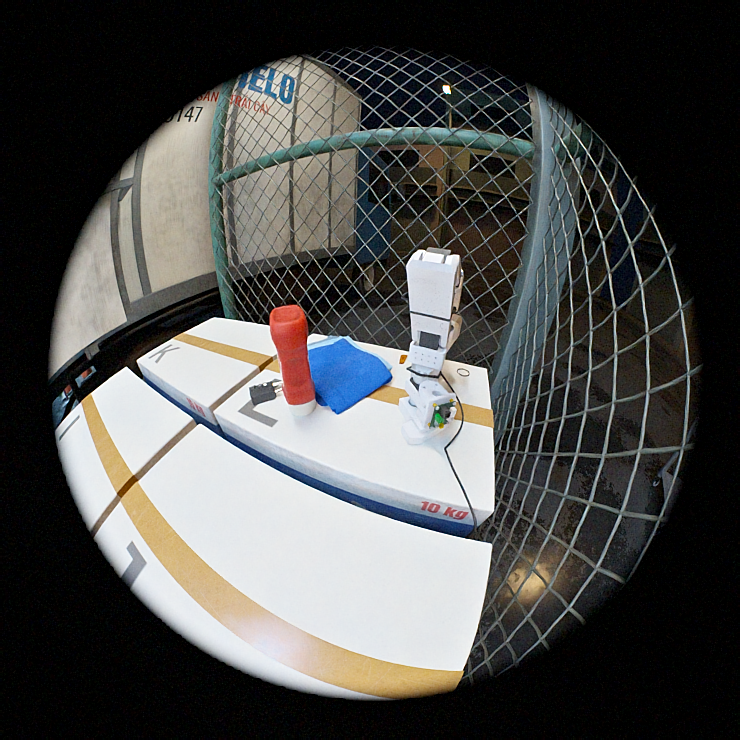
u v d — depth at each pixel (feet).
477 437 1.095
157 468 0.764
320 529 0.699
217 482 0.791
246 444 1.168
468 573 0.560
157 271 2.020
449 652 0.326
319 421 1.159
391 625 0.426
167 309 2.468
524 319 1.603
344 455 0.991
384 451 1.021
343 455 0.991
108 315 1.258
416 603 0.488
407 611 0.466
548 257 1.290
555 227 1.153
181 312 3.792
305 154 1.484
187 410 1.388
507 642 0.374
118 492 0.576
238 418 1.124
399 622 0.435
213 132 1.362
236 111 1.683
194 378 1.396
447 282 0.739
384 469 0.938
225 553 0.554
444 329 0.959
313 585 0.525
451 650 0.332
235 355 1.684
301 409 1.154
